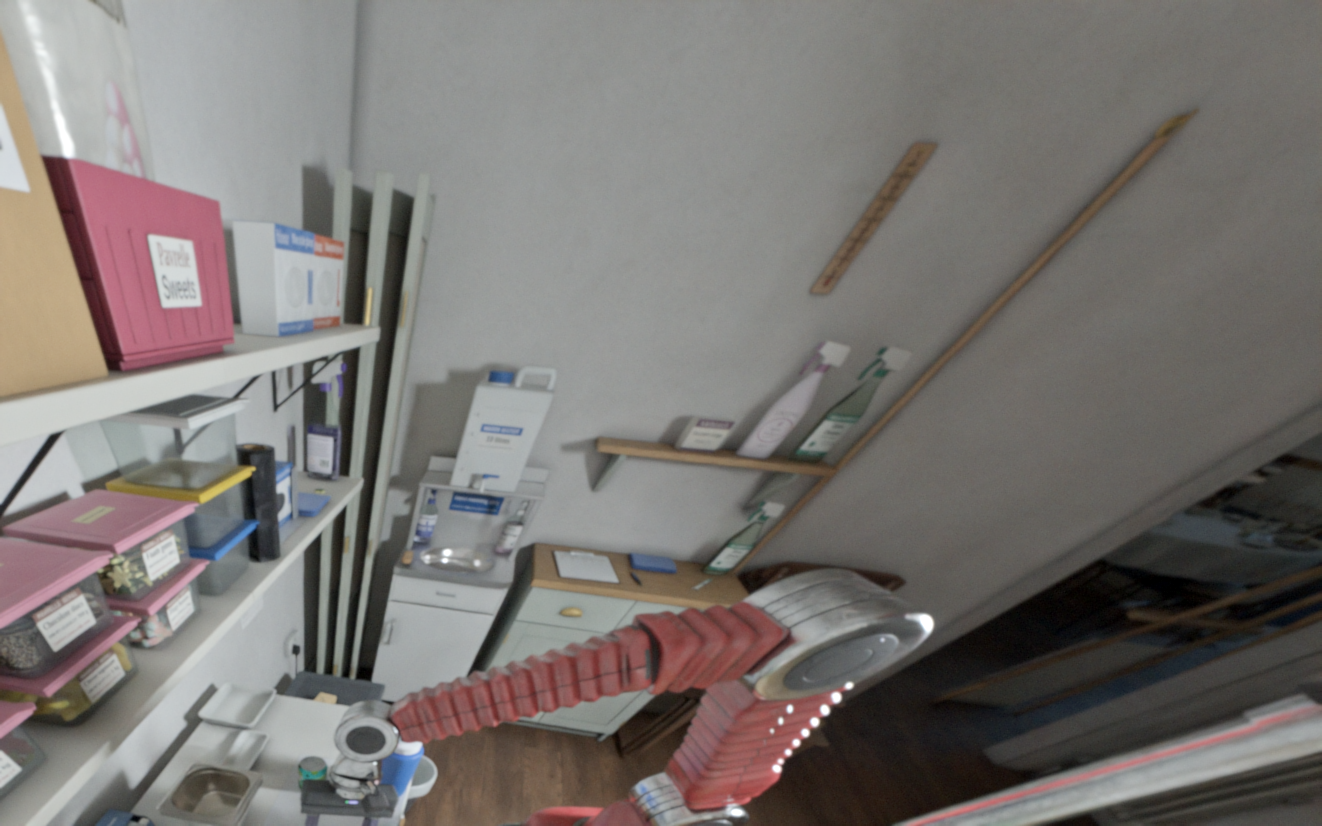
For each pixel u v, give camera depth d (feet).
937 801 6.849
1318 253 3.046
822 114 2.965
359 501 4.763
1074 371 3.697
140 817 2.828
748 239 3.449
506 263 3.794
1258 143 2.773
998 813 1.339
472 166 3.408
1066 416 3.924
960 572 5.137
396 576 5.322
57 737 1.734
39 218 0.983
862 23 2.697
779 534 5.164
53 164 1.003
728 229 3.428
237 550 2.977
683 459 4.396
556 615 5.406
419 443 5.080
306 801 1.800
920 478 4.483
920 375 3.884
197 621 2.355
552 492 5.249
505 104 3.158
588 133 3.193
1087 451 4.087
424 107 3.231
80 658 1.609
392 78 3.157
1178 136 2.802
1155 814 6.113
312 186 3.109
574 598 5.163
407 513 5.796
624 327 3.982
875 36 2.722
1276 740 0.958
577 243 3.628
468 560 5.752
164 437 2.505
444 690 1.394
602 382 4.328
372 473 4.769
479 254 3.780
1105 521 4.491
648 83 2.990
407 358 4.232
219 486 2.111
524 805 6.366
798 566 5.053
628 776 6.862
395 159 3.449
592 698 1.312
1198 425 3.820
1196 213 3.008
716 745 1.616
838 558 5.260
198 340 1.577
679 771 1.960
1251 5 2.462
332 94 2.988
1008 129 2.887
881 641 1.075
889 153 3.037
